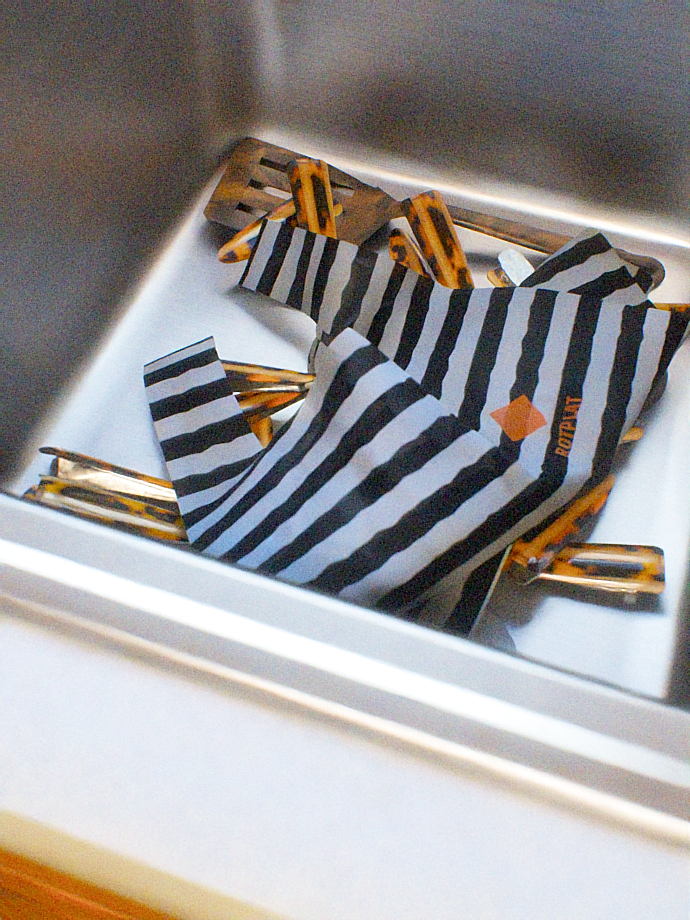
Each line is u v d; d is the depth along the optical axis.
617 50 0.526
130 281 0.566
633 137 0.560
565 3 0.517
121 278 0.559
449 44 0.555
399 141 0.613
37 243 0.480
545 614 0.457
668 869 0.215
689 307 0.548
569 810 0.223
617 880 0.214
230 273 0.584
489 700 0.234
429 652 0.241
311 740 0.232
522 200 0.608
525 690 0.236
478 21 0.540
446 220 0.566
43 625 0.247
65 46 0.464
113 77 0.509
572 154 0.580
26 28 0.435
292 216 0.580
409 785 0.226
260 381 0.496
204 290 0.576
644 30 0.514
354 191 0.621
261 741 0.232
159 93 0.556
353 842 0.218
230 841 0.218
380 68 0.581
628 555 0.459
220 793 0.224
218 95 0.608
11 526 0.262
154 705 0.237
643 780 0.222
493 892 0.212
